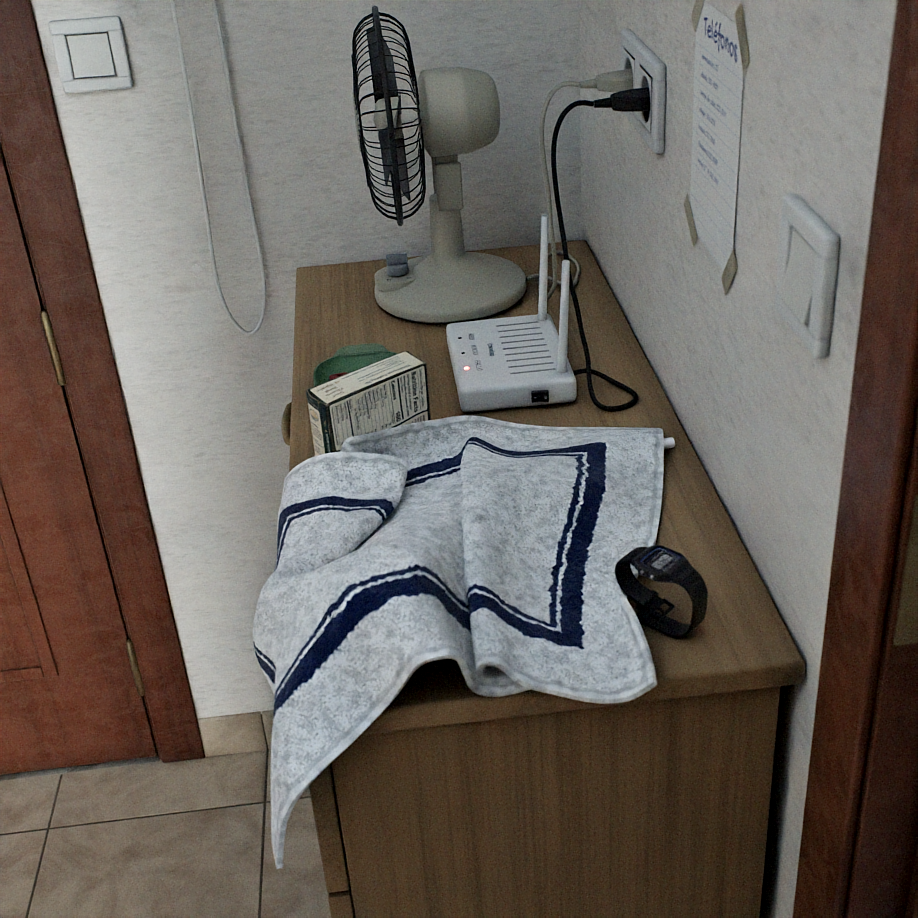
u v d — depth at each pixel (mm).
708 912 1023
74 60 1459
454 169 1373
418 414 1145
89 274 1594
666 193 1156
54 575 1835
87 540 1810
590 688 863
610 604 943
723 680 881
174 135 1524
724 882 1006
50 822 1939
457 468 1125
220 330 1661
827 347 773
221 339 1668
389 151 1306
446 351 1342
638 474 1092
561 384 1208
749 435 970
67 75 1466
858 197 707
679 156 1095
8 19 1430
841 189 731
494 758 911
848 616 768
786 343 858
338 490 1086
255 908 1772
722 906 1021
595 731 907
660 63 1105
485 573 927
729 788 951
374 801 921
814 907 903
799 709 917
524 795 934
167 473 1765
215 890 1804
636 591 927
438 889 977
